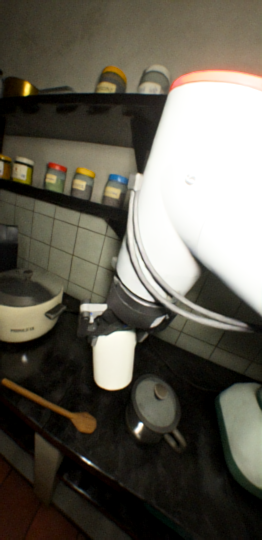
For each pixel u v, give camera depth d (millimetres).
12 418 516
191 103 62
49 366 426
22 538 452
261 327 87
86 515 497
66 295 772
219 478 274
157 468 275
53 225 738
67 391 380
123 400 392
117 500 394
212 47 419
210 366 570
